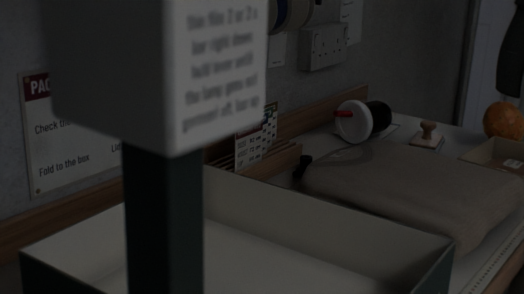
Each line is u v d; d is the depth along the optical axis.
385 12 1.595
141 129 0.313
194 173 0.353
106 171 0.965
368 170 1.035
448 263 0.736
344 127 1.331
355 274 0.838
